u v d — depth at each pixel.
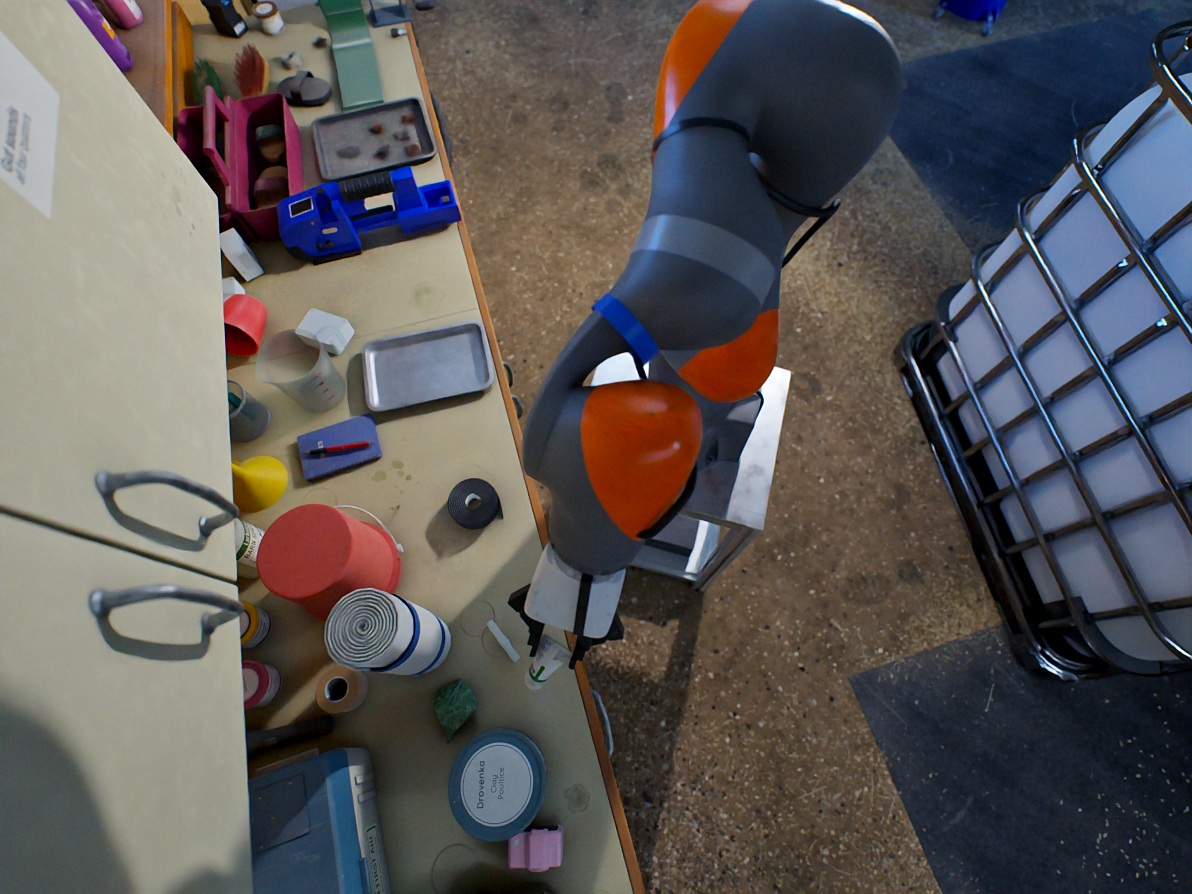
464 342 1.291
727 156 0.521
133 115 0.658
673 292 0.508
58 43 0.558
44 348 0.439
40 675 0.364
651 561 1.801
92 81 0.596
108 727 0.403
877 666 1.820
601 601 0.640
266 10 1.675
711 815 1.661
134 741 0.422
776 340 0.861
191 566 0.542
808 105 0.524
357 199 1.293
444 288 1.353
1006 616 1.861
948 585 1.922
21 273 0.437
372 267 1.377
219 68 1.659
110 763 0.397
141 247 0.602
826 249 2.487
